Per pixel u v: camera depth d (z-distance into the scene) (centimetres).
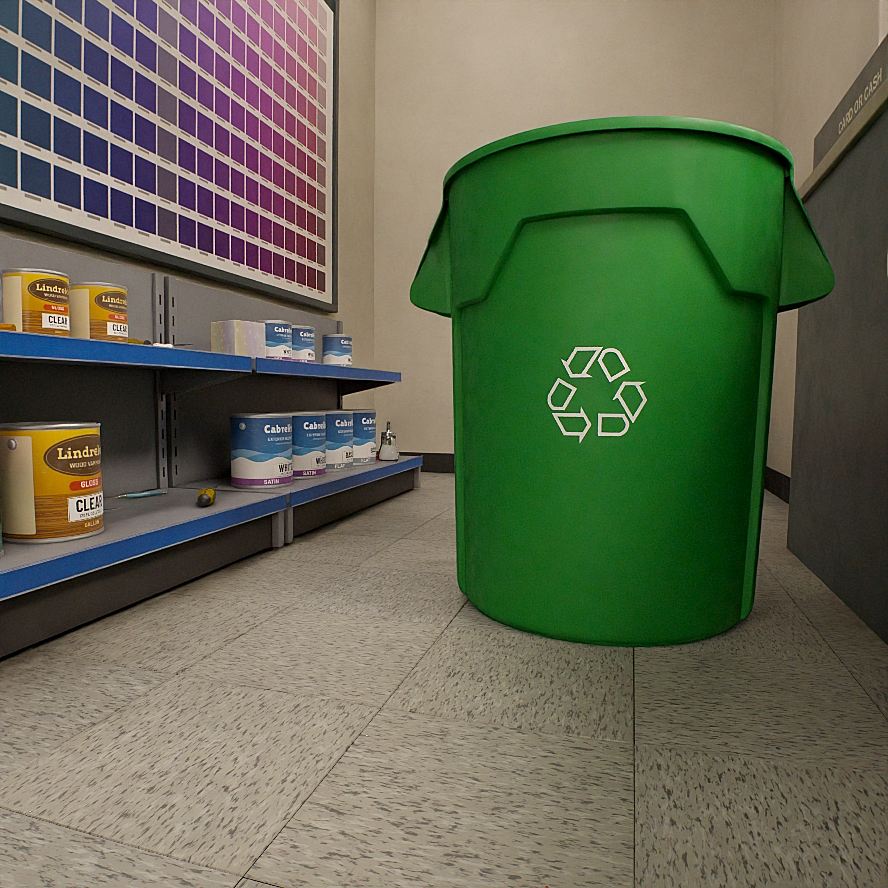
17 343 96.7
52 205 140.1
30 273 106.6
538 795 61.5
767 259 97.6
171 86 175.2
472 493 113.9
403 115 318.9
